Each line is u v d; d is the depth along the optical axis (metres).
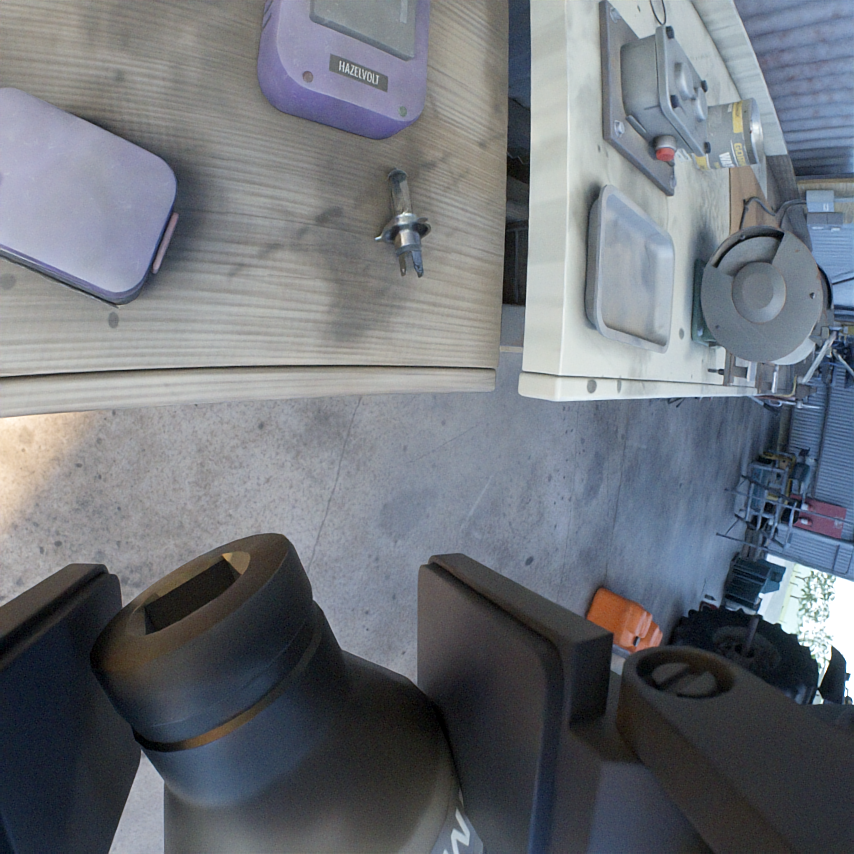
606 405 2.475
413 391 0.410
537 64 0.387
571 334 0.418
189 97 0.241
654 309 0.528
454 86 0.375
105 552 0.999
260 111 0.274
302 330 0.330
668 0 0.497
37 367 0.217
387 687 0.057
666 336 0.525
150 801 1.132
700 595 5.244
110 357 0.246
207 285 0.279
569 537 2.443
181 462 1.105
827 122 0.894
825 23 0.579
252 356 0.309
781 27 0.633
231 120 0.263
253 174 0.282
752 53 0.634
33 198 0.156
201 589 0.056
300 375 0.336
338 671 0.051
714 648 4.029
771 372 1.311
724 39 0.624
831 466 7.662
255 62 0.262
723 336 0.542
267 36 0.237
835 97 0.778
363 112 0.281
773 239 0.476
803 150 1.076
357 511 1.499
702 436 3.938
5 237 0.151
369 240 0.352
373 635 1.636
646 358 0.541
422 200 0.378
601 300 0.439
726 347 0.540
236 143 0.270
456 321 0.427
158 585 0.055
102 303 0.237
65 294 0.221
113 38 0.200
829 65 0.685
